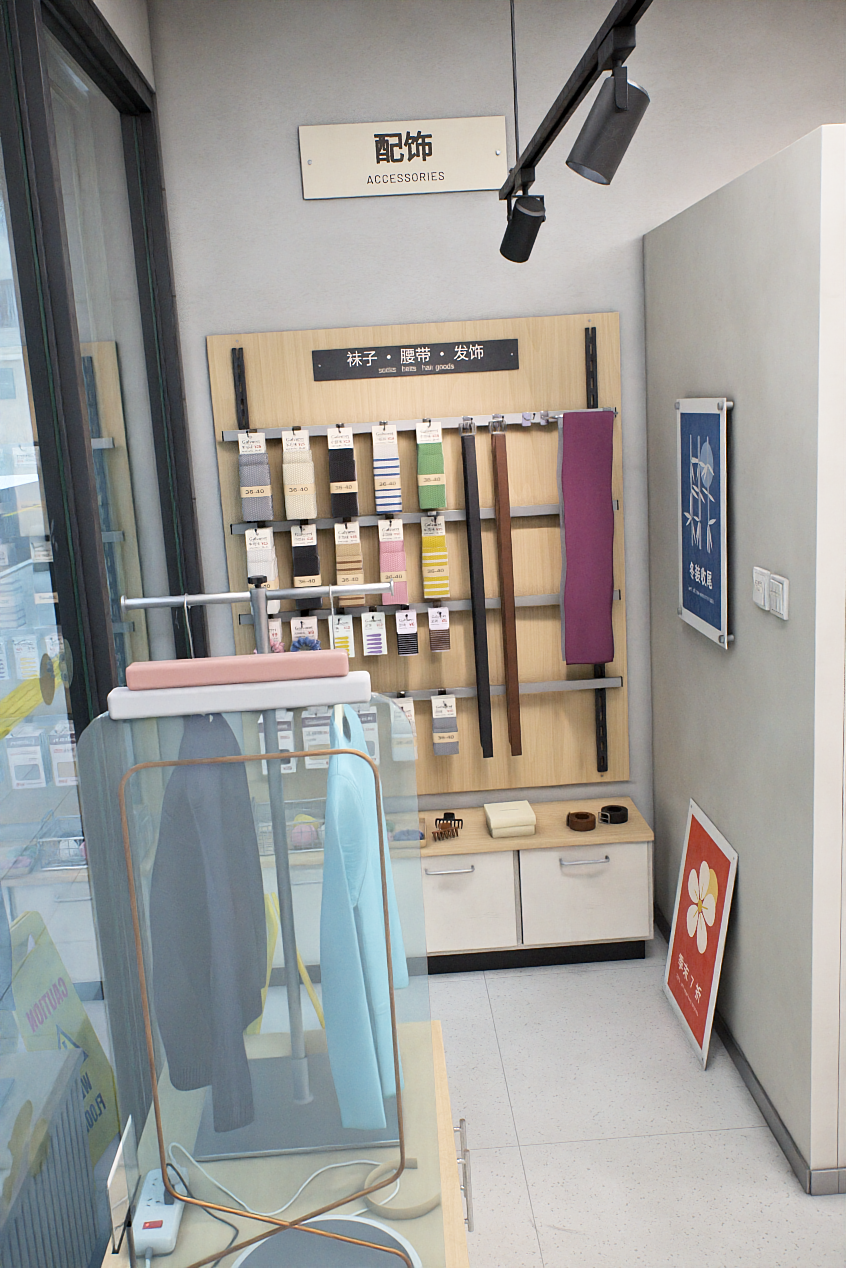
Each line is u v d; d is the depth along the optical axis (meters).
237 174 3.308
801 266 2.194
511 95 3.298
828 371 2.145
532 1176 2.600
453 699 3.495
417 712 3.632
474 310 3.412
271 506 3.371
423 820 3.580
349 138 3.290
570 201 3.362
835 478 2.185
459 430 3.351
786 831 2.486
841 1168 2.479
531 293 3.409
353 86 3.275
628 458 3.519
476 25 3.257
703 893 3.076
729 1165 2.598
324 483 3.477
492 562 3.548
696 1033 3.040
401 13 3.243
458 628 3.584
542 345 3.425
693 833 3.203
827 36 3.304
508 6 3.251
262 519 3.339
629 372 3.467
